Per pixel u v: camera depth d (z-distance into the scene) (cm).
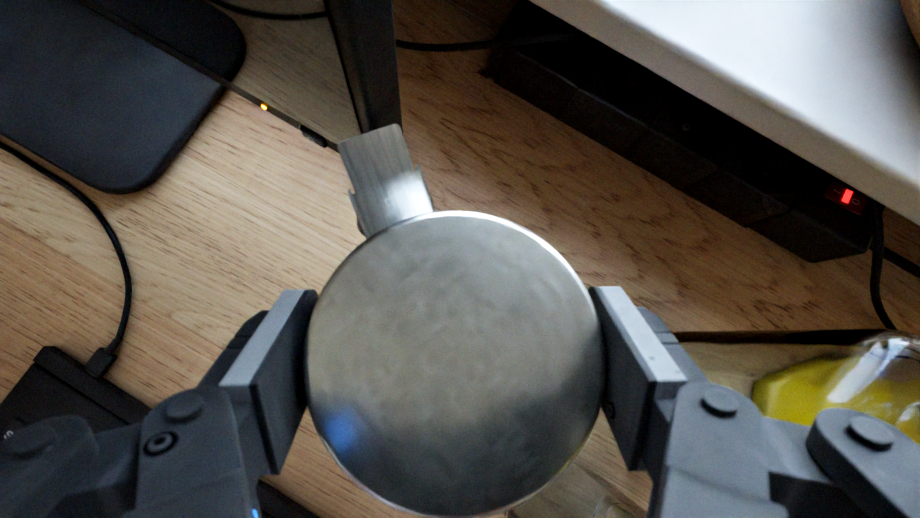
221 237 30.3
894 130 21.6
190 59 19.0
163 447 6.4
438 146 32.5
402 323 9.6
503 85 33.3
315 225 30.9
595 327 9.9
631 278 32.1
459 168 32.4
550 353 9.7
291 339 9.4
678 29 21.5
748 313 32.4
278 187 31.1
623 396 8.9
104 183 29.1
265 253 30.4
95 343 28.7
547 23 31.3
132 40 30.7
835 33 22.1
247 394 7.8
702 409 7.0
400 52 33.4
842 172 22.8
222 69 17.7
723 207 32.5
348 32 10.4
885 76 22.0
